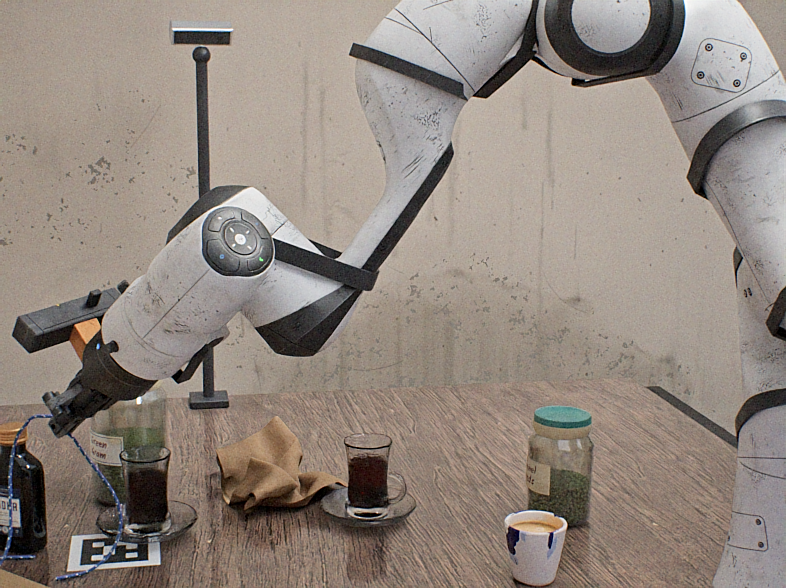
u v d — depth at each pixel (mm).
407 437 1733
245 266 1037
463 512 1451
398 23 1097
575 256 2259
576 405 1899
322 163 2138
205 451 1665
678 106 1124
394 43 1091
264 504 1456
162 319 1070
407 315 2220
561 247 2251
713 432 1778
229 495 1485
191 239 1035
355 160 2148
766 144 1100
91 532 1381
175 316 1060
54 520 1416
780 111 1091
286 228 1141
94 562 1299
